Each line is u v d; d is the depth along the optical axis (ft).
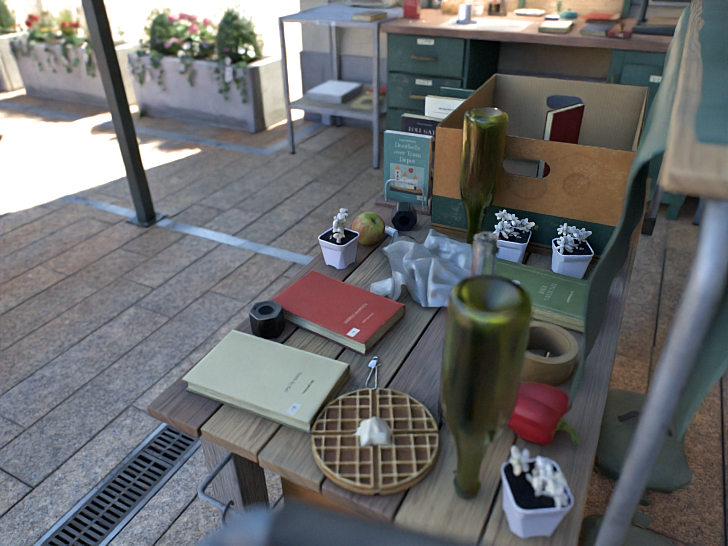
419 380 2.893
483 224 4.017
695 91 1.922
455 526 2.200
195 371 2.853
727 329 1.866
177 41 13.830
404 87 10.469
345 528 0.840
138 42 14.238
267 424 2.659
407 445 2.469
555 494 2.023
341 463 2.393
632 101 4.675
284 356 2.939
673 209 9.418
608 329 3.222
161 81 14.263
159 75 14.103
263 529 0.888
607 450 5.139
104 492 5.218
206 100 13.877
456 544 0.796
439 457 2.481
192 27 13.113
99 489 5.205
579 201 3.636
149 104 14.857
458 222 4.098
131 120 8.953
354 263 3.882
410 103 10.569
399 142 4.363
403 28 9.882
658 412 1.497
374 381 2.893
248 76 12.948
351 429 2.574
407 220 4.214
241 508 3.283
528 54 11.349
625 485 1.675
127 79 15.597
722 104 1.746
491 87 4.975
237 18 12.931
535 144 3.577
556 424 2.430
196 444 5.629
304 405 2.642
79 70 15.470
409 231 4.259
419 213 4.504
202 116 14.195
